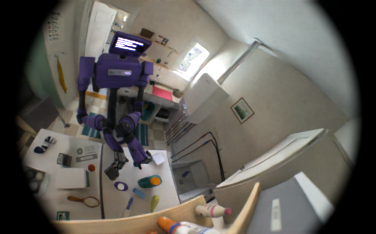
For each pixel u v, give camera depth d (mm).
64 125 631
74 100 948
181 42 1317
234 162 990
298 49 279
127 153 670
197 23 1039
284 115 614
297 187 77
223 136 1224
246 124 995
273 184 202
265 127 788
